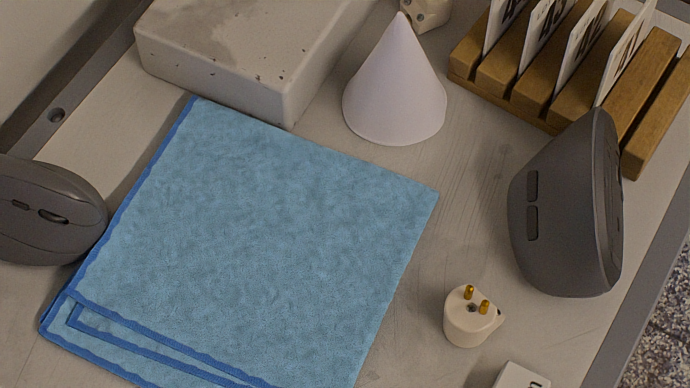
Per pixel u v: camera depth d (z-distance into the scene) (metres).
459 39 0.732
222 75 0.665
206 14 0.677
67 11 0.741
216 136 0.676
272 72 0.653
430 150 0.683
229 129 0.679
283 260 0.630
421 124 0.678
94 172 0.672
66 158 0.678
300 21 0.674
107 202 0.661
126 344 0.602
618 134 0.657
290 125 0.681
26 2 0.691
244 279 0.623
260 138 0.674
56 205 0.597
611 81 0.663
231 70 0.656
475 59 0.690
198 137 0.676
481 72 0.683
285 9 0.680
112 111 0.698
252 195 0.654
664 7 0.751
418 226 0.640
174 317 0.609
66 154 0.680
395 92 0.657
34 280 0.631
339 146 0.684
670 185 0.671
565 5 0.695
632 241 0.649
